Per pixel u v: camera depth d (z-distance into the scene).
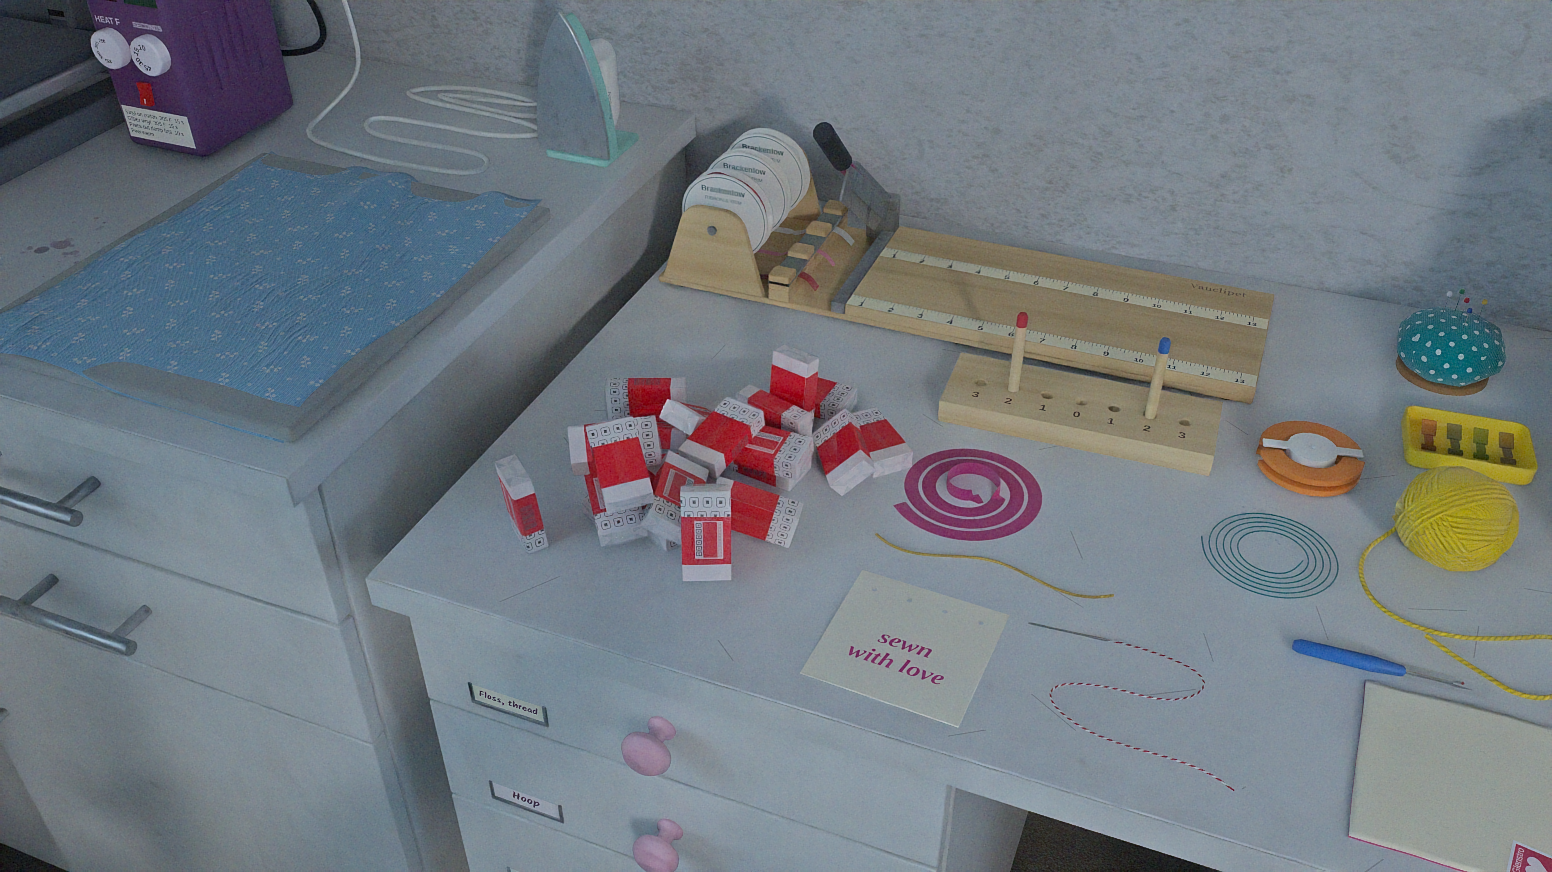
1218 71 1.081
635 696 0.853
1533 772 0.727
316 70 1.382
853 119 1.231
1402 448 0.968
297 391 0.886
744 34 1.224
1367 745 0.743
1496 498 0.826
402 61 1.393
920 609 0.834
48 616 1.017
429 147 1.228
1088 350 1.038
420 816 1.110
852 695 0.778
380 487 0.946
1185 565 0.868
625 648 0.810
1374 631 0.819
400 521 0.980
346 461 0.902
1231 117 1.098
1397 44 1.018
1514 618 0.827
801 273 1.135
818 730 0.772
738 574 0.862
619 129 1.259
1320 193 1.105
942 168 1.225
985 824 1.059
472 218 1.087
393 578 0.861
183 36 1.132
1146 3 1.072
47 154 1.183
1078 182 1.181
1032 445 0.973
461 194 1.123
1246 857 0.696
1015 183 1.205
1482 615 0.829
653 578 0.860
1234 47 1.065
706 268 1.130
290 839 1.168
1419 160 1.060
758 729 0.823
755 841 0.894
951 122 1.195
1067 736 0.753
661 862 0.895
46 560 1.050
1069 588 0.851
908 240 1.184
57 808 1.334
